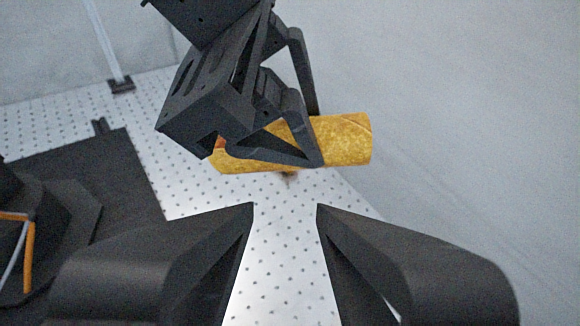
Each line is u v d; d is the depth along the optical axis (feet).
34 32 5.434
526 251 1.580
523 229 1.551
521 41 1.263
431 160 1.892
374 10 1.844
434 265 0.177
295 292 1.446
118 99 2.430
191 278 0.202
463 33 1.449
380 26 1.849
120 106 2.368
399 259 0.185
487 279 0.169
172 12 0.471
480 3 1.341
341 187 1.932
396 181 2.240
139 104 2.402
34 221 1.216
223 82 0.345
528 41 1.243
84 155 1.823
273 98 0.475
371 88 2.108
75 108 2.313
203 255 0.223
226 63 0.366
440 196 1.936
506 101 1.397
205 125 0.385
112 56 2.347
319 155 0.633
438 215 2.010
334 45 2.273
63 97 2.400
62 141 2.055
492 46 1.363
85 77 6.402
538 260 1.543
